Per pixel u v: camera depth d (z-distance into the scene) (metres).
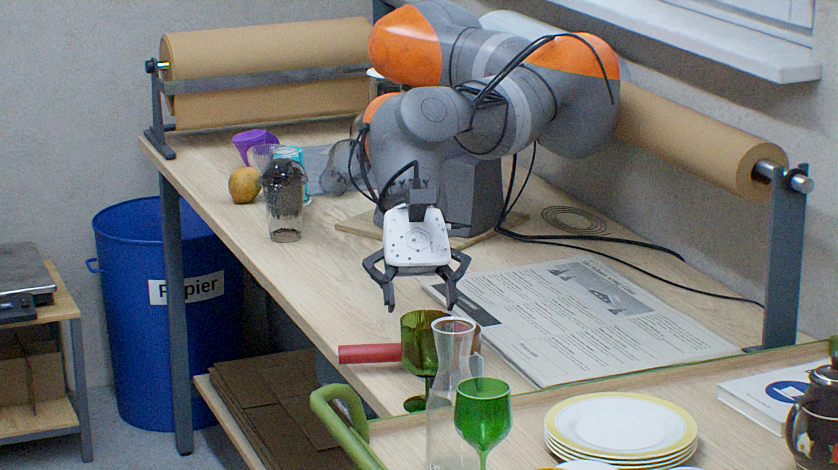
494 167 3.087
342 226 3.161
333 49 3.790
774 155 2.505
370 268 2.414
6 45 4.179
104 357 4.544
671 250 3.008
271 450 3.541
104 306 4.289
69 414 4.103
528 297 2.751
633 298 2.744
